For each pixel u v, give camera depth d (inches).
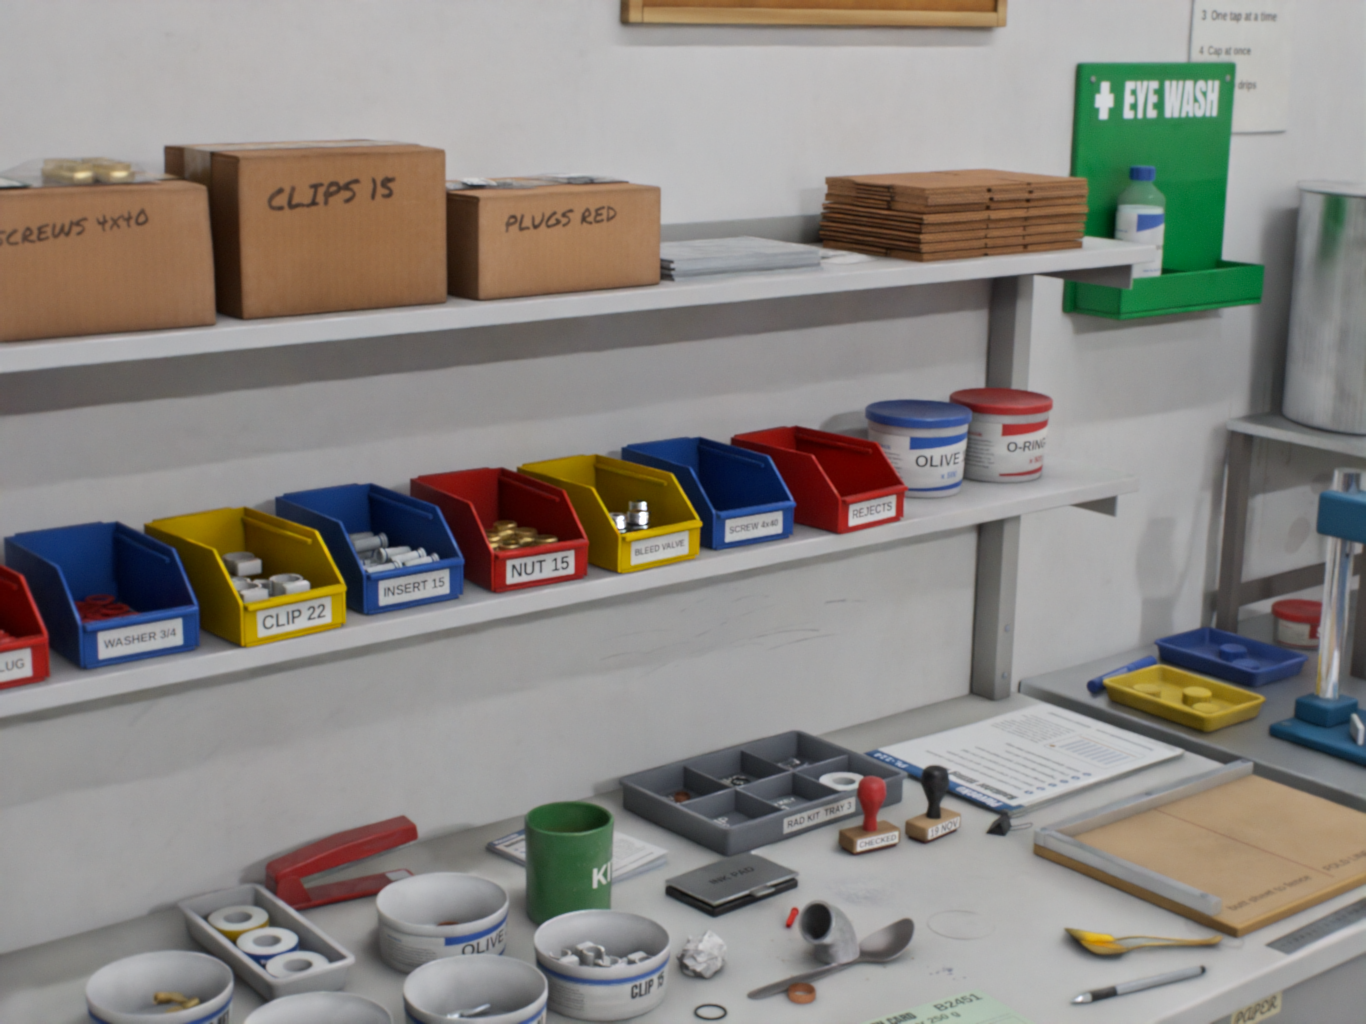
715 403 88.94
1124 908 78.38
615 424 85.78
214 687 76.45
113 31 69.28
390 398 78.79
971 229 86.03
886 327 94.44
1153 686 101.55
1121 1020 69.69
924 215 83.50
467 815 84.88
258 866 79.10
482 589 74.16
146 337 62.83
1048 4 97.01
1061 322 101.85
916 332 95.71
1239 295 104.85
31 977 71.15
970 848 83.71
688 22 83.27
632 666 88.87
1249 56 106.78
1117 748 94.37
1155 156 103.16
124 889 75.71
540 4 79.58
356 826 81.57
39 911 73.75
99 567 70.47
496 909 74.74
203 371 73.74
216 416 74.40
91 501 72.03
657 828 85.13
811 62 88.63
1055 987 71.97
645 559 77.01
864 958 73.61
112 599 69.57
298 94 73.97
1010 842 84.38
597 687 87.88
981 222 85.84
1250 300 105.52
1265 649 107.95
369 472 78.84
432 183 69.13
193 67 71.30
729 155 86.81
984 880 80.68
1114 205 101.93
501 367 81.69
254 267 65.82
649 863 80.95
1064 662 107.05
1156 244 100.53
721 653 91.94
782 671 94.51
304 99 74.16
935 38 92.90
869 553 96.56
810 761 92.42
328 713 79.76
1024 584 103.89
